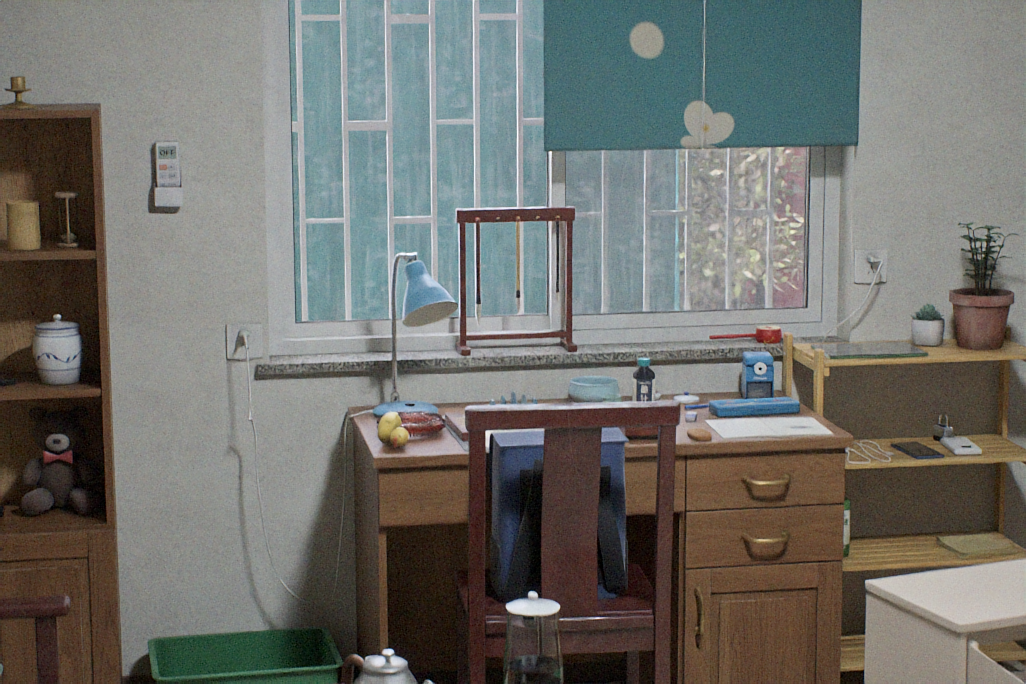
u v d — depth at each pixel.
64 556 4.780
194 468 5.097
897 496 5.438
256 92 4.970
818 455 4.776
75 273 4.945
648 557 5.073
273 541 5.163
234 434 5.100
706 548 4.766
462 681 4.787
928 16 5.233
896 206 5.303
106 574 4.804
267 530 5.155
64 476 4.905
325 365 5.086
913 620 3.793
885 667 3.890
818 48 5.135
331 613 5.220
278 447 5.125
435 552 5.218
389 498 4.614
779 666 4.851
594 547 4.403
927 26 5.237
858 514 5.427
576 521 4.379
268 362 5.085
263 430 5.111
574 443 4.304
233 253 5.025
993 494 5.485
